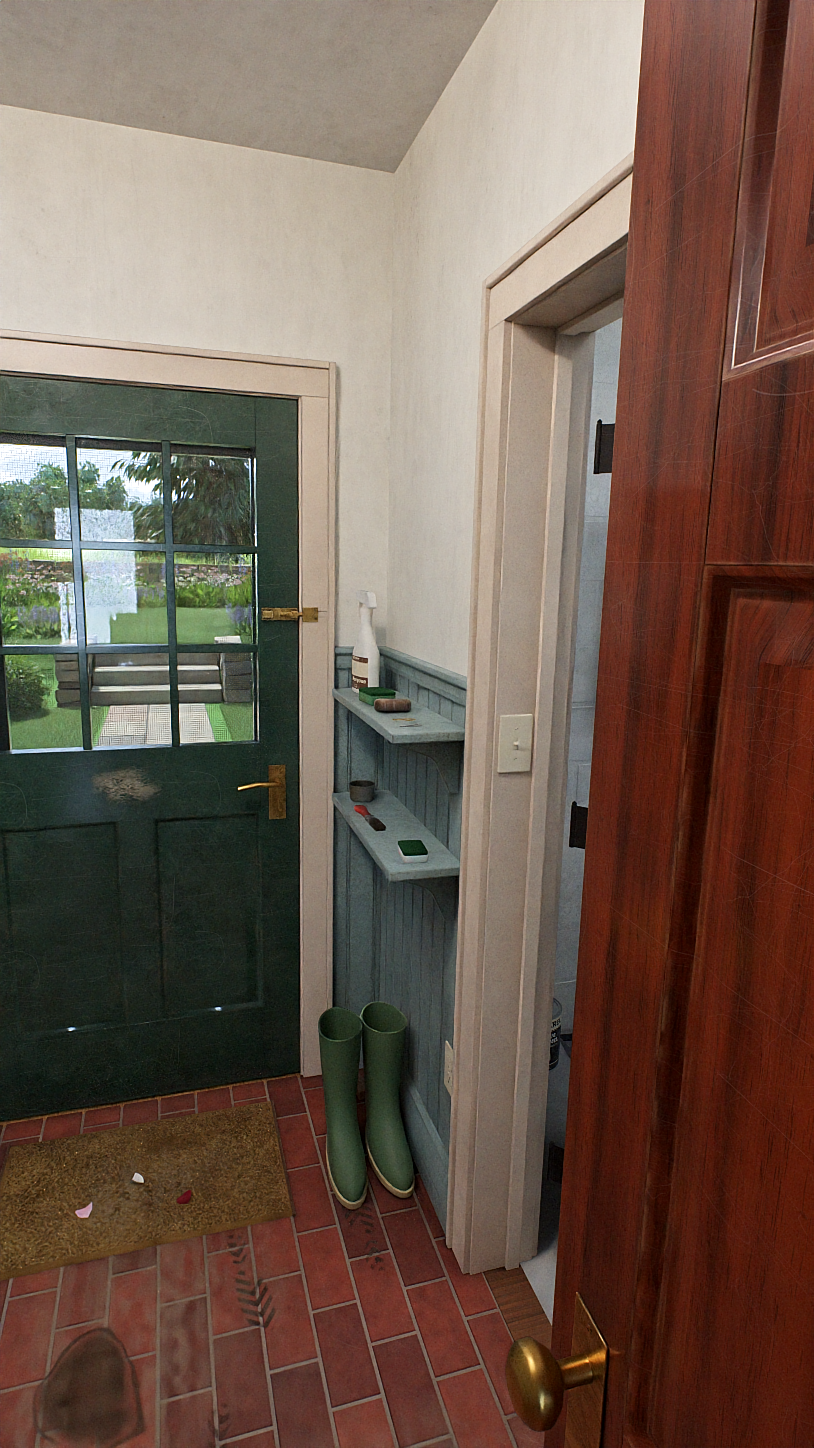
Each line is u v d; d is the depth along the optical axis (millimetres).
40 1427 1435
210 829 2215
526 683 1524
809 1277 392
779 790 401
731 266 418
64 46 1555
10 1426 1433
